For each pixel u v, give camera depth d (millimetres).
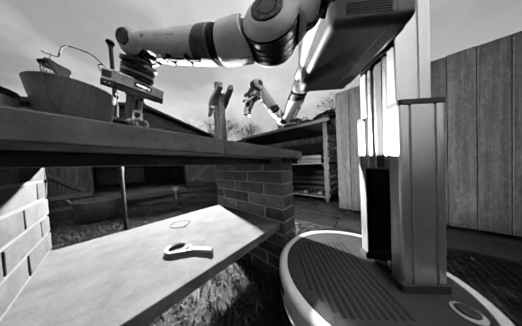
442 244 343
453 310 305
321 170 2407
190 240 475
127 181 5031
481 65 891
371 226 496
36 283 311
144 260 378
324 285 378
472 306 312
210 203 1981
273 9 195
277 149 485
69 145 156
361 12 280
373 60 401
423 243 346
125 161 257
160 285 295
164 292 278
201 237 494
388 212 490
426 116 336
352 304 324
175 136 235
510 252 764
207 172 3840
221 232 527
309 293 356
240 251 419
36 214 370
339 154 1456
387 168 388
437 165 338
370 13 281
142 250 426
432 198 341
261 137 2661
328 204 1783
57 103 164
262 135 2442
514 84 824
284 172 599
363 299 335
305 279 400
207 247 413
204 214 737
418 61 347
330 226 1155
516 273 625
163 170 6211
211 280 630
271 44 222
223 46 240
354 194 1389
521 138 819
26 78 155
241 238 478
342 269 432
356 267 440
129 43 280
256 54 250
